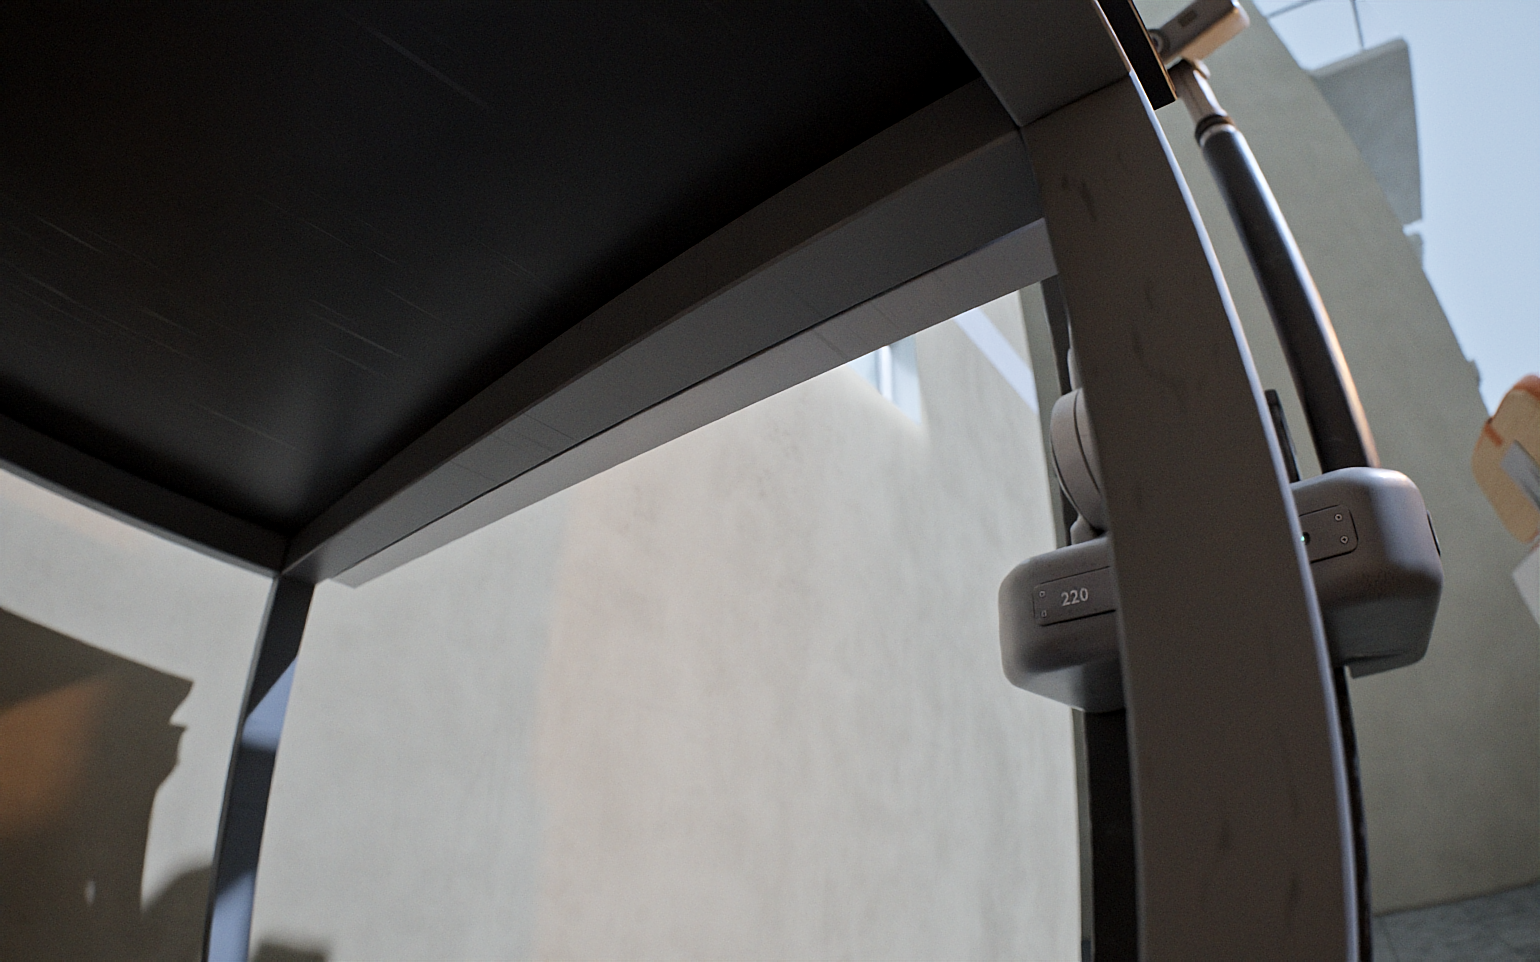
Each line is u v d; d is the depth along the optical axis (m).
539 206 0.302
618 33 0.229
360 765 0.855
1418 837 2.714
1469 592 2.967
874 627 1.891
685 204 0.300
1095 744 0.584
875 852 1.645
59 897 0.515
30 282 0.327
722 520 1.547
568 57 0.237
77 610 0.631
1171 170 0.171
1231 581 0.129
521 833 1.005
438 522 0.543
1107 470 0.156
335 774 0.826
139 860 0.604
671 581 1.388
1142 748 0.129
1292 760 0.109
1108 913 0.516
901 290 0.300
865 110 0.255
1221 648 0.126
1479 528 3.025
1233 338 0.146
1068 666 0.440
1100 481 0.158
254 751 0.592
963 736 2.120
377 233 0.314
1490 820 2.482
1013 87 0.200
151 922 0.588
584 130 0.267
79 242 0.303
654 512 1.402
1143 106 0.184
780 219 0.282
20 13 0.178
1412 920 2.334
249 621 0.795
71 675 0.607
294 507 0.610
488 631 1.065
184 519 0.598
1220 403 0.143
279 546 0.669
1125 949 0.494
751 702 1.466
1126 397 0.159
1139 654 0.137
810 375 0.357
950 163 0.229
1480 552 2.985
